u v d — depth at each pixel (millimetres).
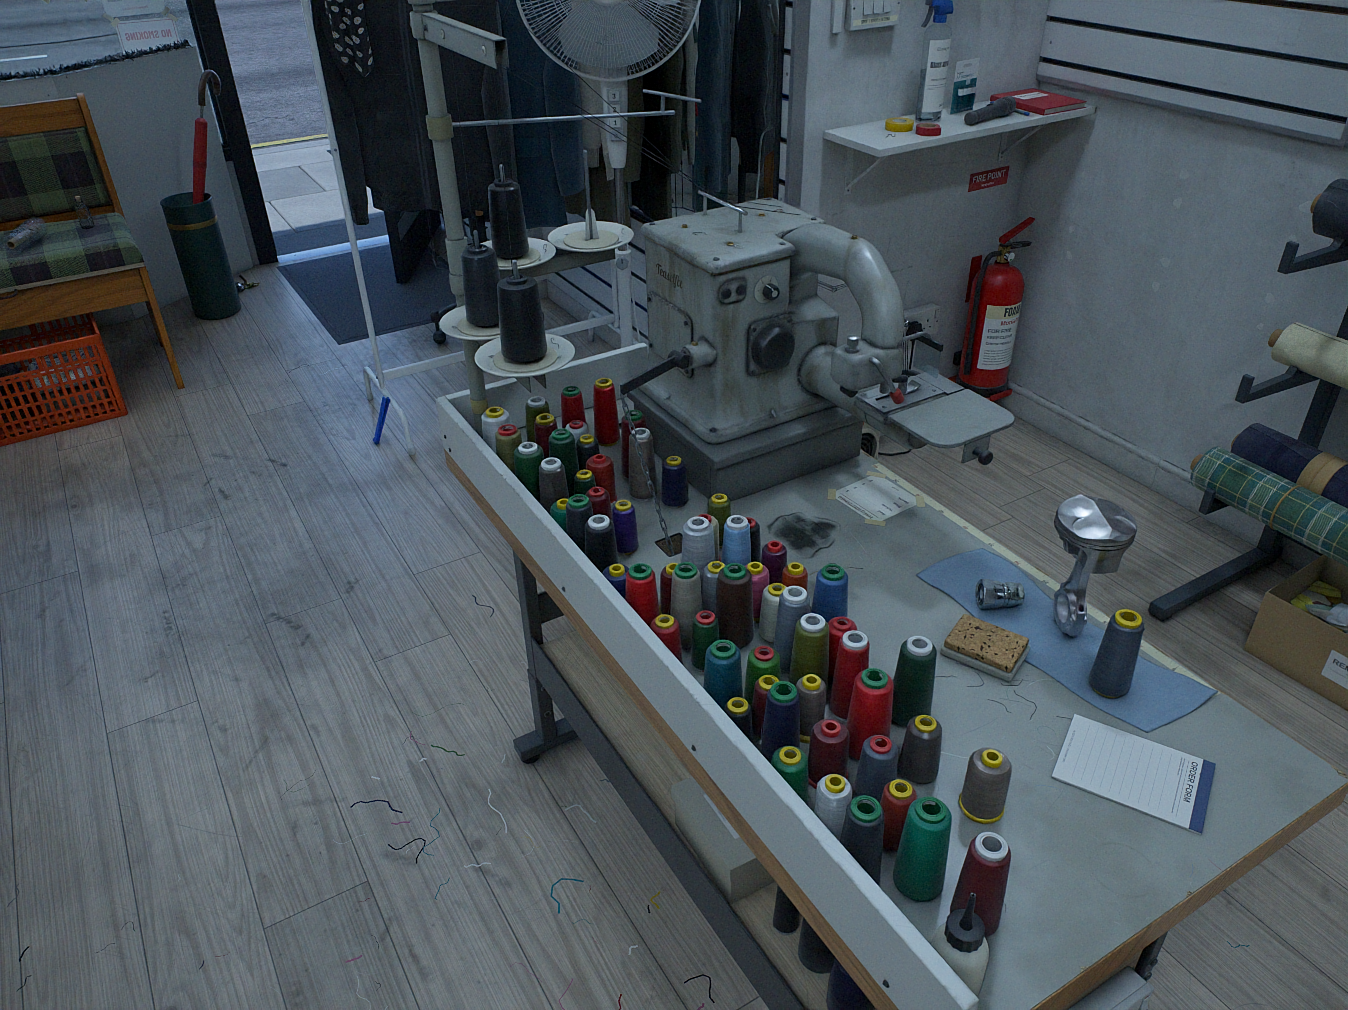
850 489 1560
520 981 1665
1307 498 2082
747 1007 1621
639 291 3364
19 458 3099
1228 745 1119
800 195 2519
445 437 1657
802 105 2395
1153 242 2609
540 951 1708
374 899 1798
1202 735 1131
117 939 1742
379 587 2538
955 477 2911
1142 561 2568
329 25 2684
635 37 2441
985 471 2934
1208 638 2324
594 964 1687
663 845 1572
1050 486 2862
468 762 2057
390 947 1720
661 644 1140
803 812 943
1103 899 963
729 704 1077
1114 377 2840
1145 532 2671
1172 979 1647
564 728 2069
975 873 887
